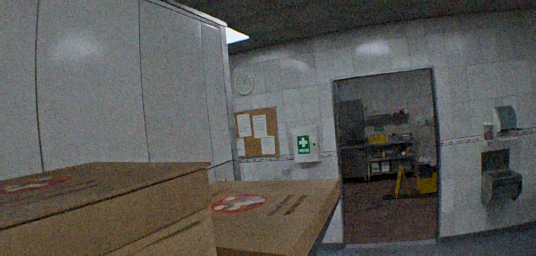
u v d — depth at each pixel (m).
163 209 0.186
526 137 2.629
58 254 0.111
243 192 0.633
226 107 0.913
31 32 0.318
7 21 0.272
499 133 2.789
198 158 0.745
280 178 3.937
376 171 6.736
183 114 0.701
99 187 0.165
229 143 0.911
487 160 2.859
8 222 0.088
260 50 3.923
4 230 0.085
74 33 0.403
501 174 2.701
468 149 2.968
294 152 3.672
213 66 0.856
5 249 0.083
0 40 0.263
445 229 3.115
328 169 3.673
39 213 0.106
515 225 2.708
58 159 0.363
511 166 2.732
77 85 0.410
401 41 3.212
